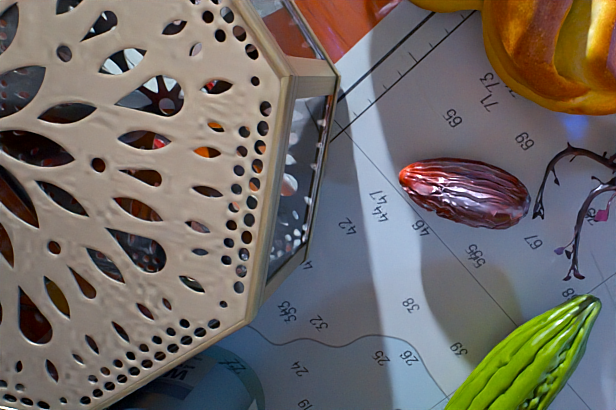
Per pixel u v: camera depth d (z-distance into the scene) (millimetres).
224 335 181
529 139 229
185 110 162
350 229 242
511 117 227
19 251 175
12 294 180
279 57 159
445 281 248
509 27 177
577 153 220
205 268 175
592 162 231
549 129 228
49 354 185
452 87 224
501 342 239
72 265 176
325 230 242
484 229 241
